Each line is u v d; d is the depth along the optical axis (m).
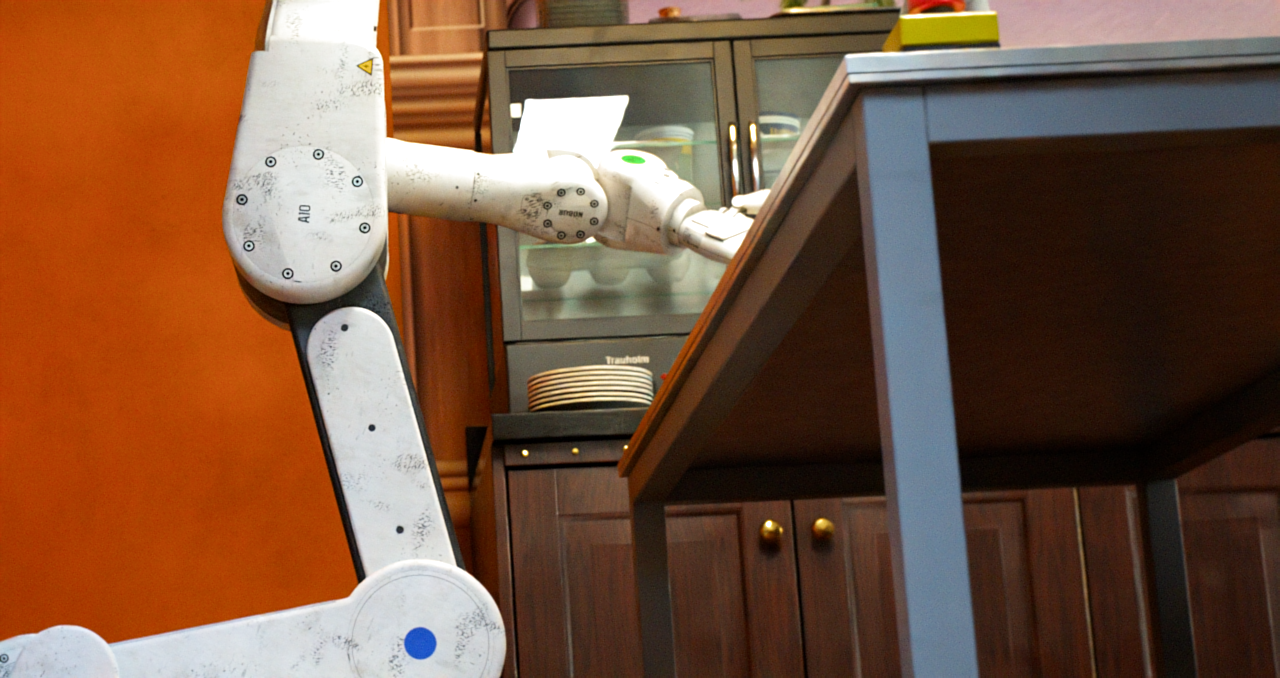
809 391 2.875
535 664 3.866
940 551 1.686
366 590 2.431
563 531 3.913
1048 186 2.036
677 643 3.871
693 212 2.915
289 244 2.505
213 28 4.922
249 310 4.805
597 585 3.891
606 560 3.899
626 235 2.949
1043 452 3.383
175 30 4.922
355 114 2.530
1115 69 1.742
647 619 3.356
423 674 2.412
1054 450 3.371
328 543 4.712
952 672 1.670
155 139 4.877
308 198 2.514
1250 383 2.943
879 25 4.236
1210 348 2.726
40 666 2.401
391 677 2.413
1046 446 3.335
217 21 4.925
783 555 3.895
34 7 4.936
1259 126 1.742
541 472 3.927
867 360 2.712
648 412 3.047
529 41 4.239
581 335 4.132
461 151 2.950
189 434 4.758
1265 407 2.914
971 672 1.670
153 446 4.754
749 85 4.216
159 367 4.785
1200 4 4.905
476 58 4.902
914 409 1.706
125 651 2.427
